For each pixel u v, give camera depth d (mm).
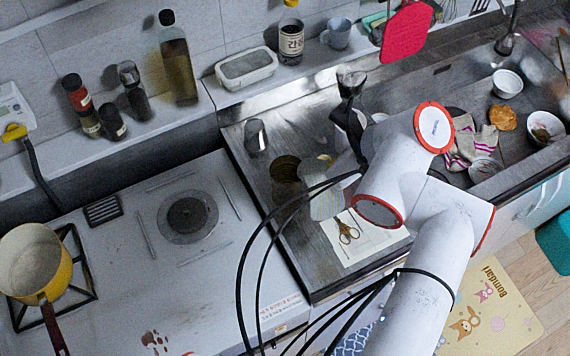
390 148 681
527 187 1174
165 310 1061
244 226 1166
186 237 1152
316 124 1293
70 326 1041
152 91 1207
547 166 1212
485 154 1441
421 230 633
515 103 1570
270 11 1177
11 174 1106
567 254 1851
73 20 940
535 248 1991
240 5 1119
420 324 526
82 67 1044
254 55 1224
